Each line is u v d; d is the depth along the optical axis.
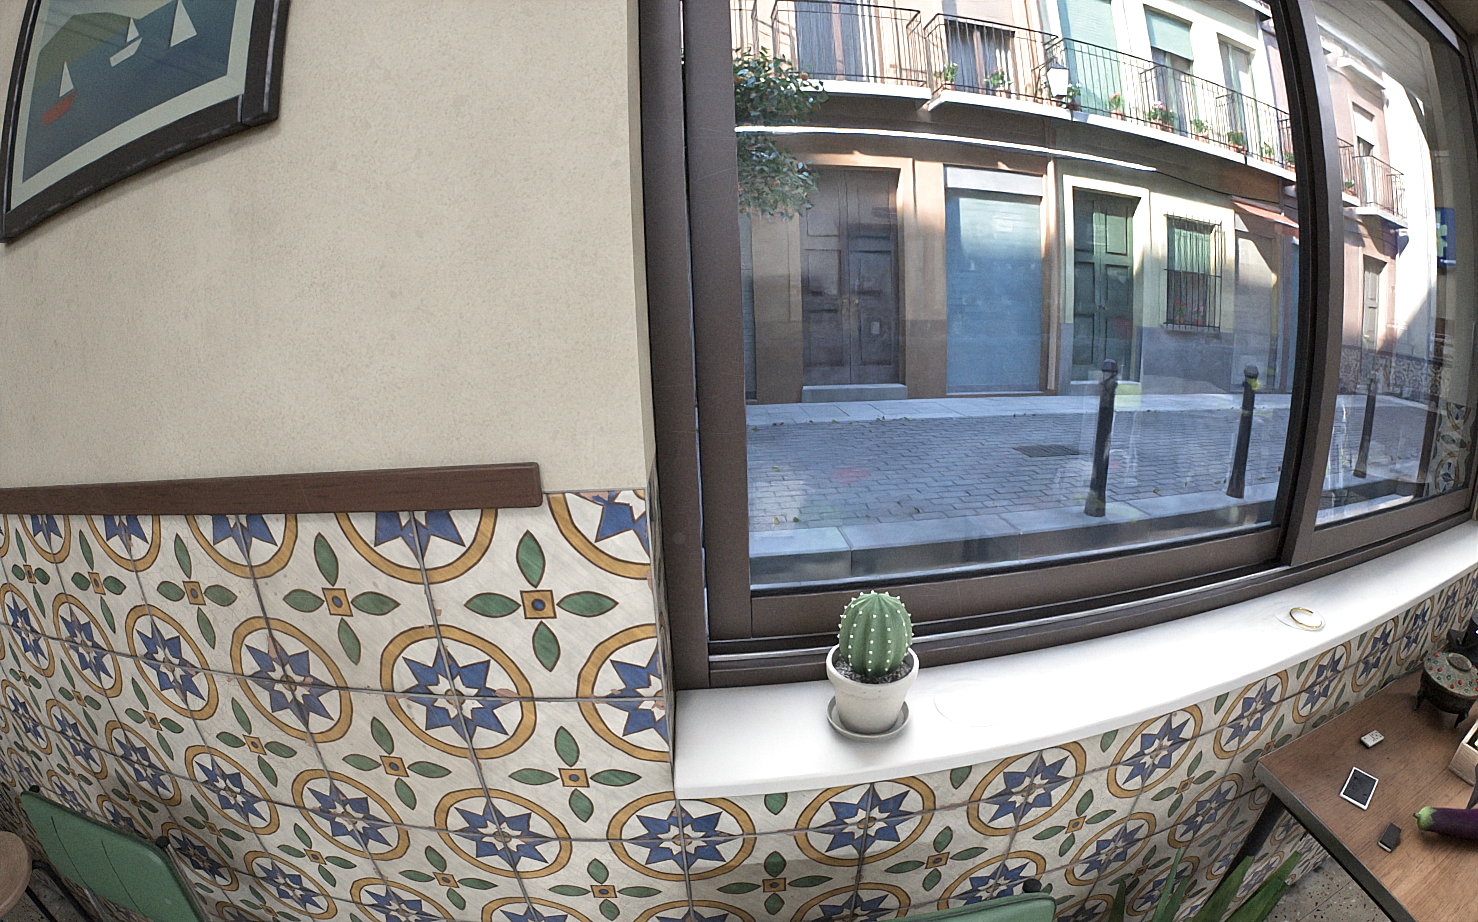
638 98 0.483
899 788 0.560
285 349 0.417
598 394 0.444
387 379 0.430
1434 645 0.656
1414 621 0.617
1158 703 0.524
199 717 0.504
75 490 0.417
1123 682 0.572
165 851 0.414
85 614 0.465
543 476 0.457
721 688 0.647
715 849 0.568
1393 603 0.561
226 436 0.430
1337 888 0.733
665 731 0.522
